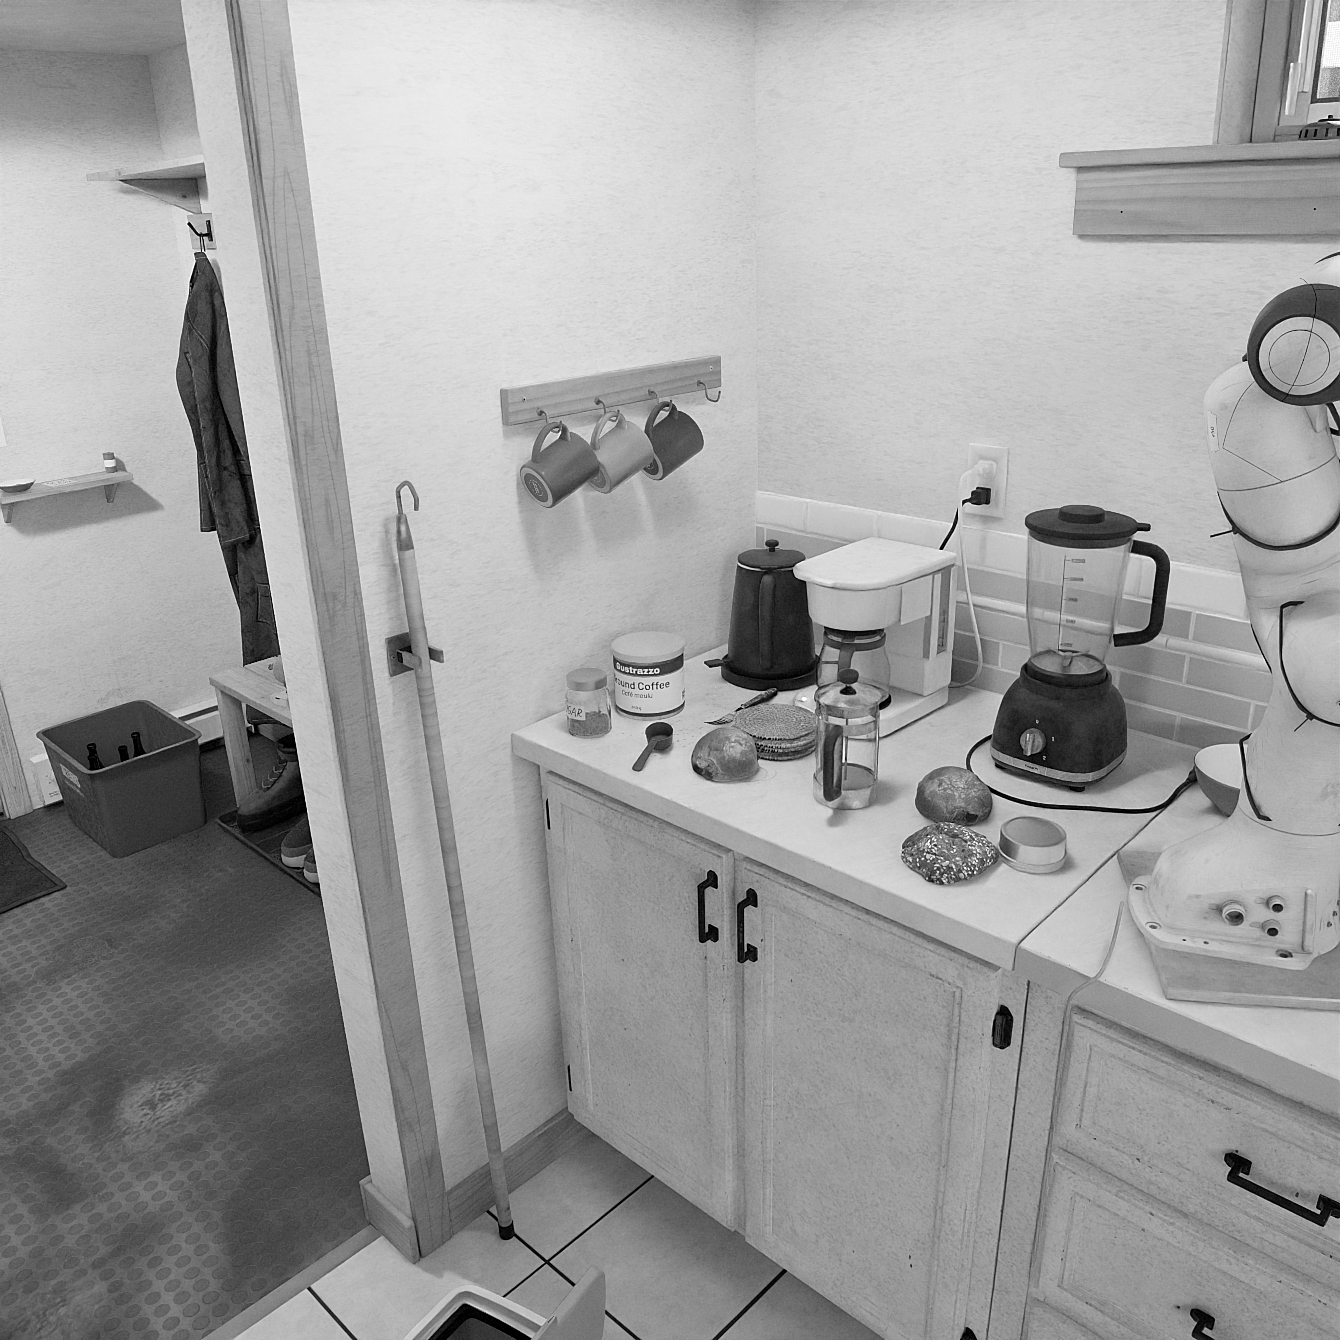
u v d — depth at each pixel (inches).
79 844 134.28
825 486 81.61
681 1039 72.17
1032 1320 57.59
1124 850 56.27
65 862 130.42
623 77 67.83
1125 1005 47.24
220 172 55.09
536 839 77.67
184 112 129.45
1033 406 68.97
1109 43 59.89
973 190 67.61
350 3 54.72
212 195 56.25
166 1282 76.75
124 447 140.89
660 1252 78.21
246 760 139.59
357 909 68.27
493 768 73.33
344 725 63.57
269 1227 81.07
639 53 68.26
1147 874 54.16
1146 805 61.52
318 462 58.68
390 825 67.52
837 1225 66.66
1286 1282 46.69
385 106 57.36
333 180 56.33
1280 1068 43.15
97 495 139.88
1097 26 60.05
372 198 58.07
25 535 134.87
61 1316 74.27
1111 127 61.11
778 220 77.83
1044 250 65.70
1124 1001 47.22
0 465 131.08
